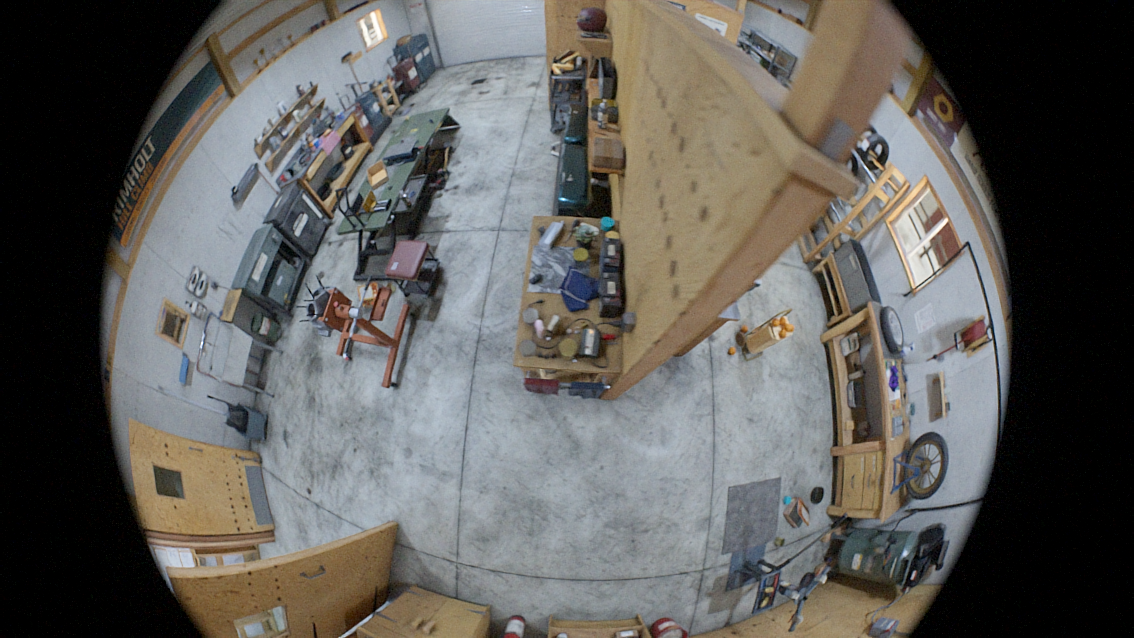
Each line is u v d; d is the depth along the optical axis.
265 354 2.382
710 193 0.481
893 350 1.252
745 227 0.368
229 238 1.601
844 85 0.108
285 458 1.960
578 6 2.021
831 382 2.116
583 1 1.947
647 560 1.730
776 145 0.244
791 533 1.635
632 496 1.929
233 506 1.151
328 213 2.948
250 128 1.370
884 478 0.994
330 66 2.223
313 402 2.193
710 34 0.392
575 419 2.152
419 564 1.718
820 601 1.000
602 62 1.739
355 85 2.993
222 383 1.614
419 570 1.697
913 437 0.939
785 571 1.486
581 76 2.492
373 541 1.464
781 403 2.098
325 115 2.641
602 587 1.666
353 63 2.673
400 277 2.189
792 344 2.289
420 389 2.249
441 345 2.380
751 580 1.522
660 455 2.029
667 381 2.229
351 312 1.526
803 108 0.188
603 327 1.443
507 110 3.674
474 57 4.647
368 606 1.250
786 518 1.702
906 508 0.714
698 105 0.471
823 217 2.514
